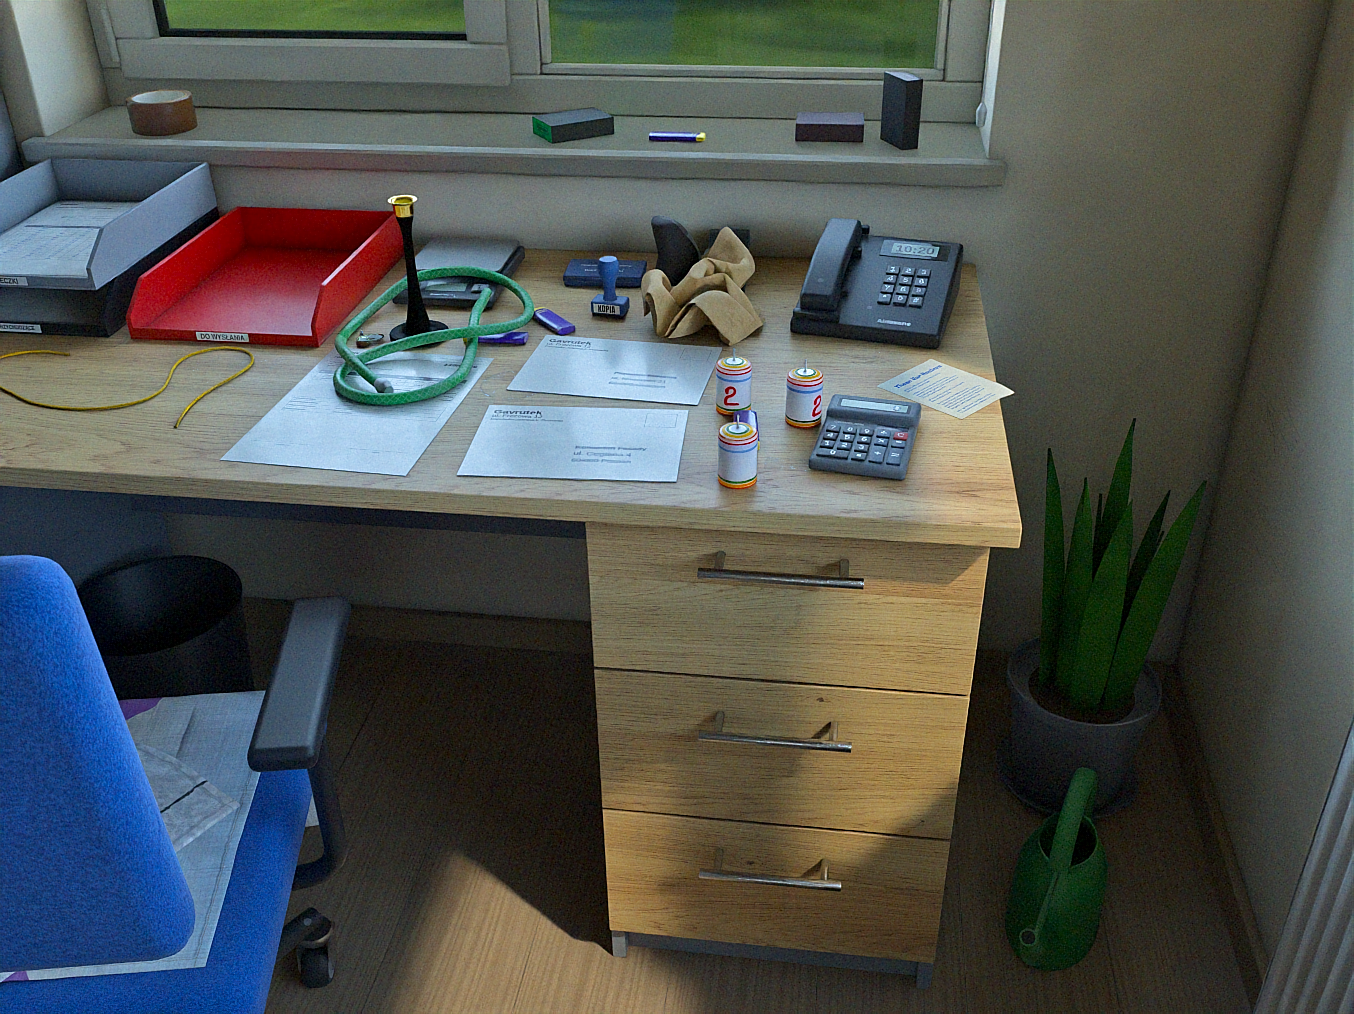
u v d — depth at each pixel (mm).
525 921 1763
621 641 1407
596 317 1678
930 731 1411
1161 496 1978
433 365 1554
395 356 1578
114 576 2011
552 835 1901
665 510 1264
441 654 2283
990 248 1816
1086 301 1836
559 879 1827
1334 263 1533
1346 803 1170
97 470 1342
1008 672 1892
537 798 1968
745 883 1574
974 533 1228
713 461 1338
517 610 2271
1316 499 1546
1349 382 1466
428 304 1714
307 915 1641
